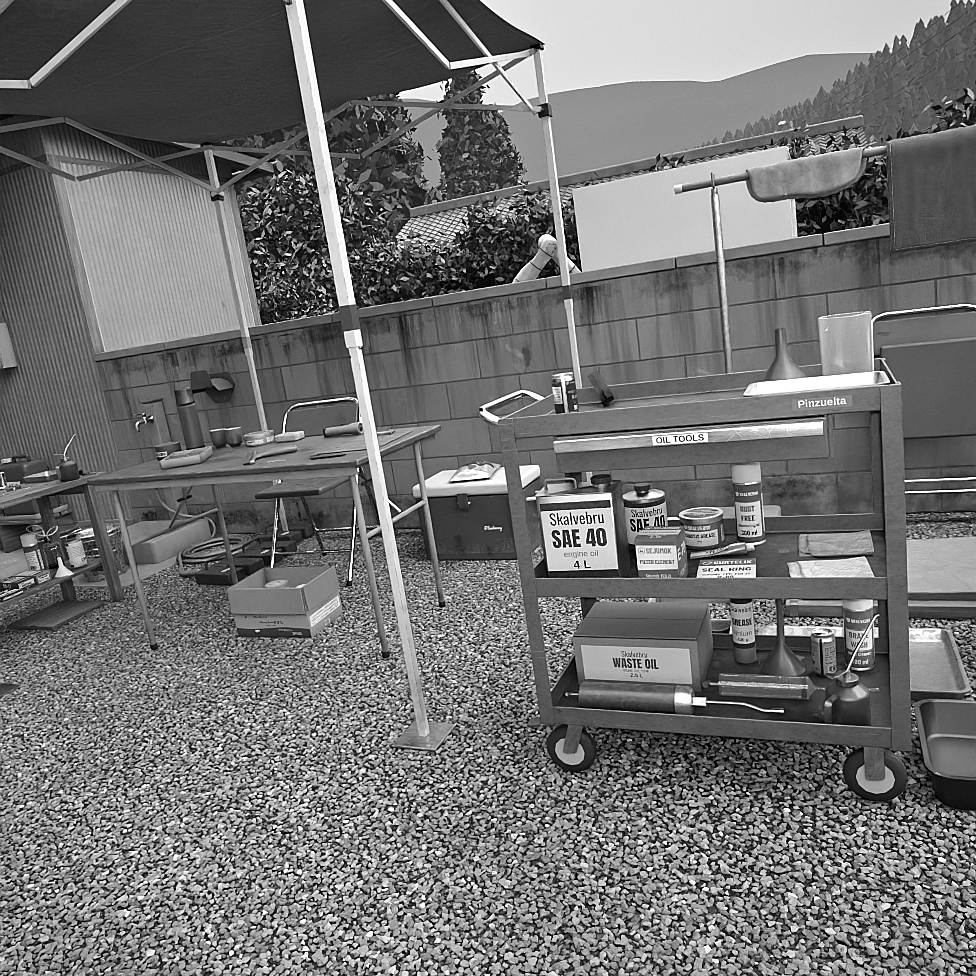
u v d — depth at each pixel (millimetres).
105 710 2593
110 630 3389
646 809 1702
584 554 1744
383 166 28692
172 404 4768
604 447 1546
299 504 4586
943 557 2601
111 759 2258
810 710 1687
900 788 1566
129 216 5219
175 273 5580
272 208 14415
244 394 4538
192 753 2236
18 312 5087
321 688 2527
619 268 3537
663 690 1746
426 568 3599
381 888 1576
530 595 1736
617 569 1728
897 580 1432
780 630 1860
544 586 1721
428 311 3960
